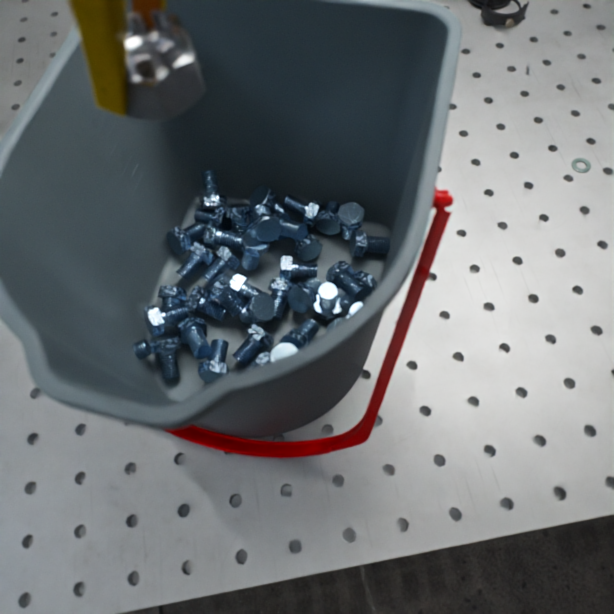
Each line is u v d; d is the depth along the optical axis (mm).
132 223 508
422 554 1183
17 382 550
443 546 459
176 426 262
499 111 674
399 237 402
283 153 542
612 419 498
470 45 730
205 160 583
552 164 632
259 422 417
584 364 522
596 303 550
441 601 1141
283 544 467
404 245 293
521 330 542
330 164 538
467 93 691
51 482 503
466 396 515
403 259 288
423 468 488
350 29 406
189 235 579
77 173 414
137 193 507
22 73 760
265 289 576
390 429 506
